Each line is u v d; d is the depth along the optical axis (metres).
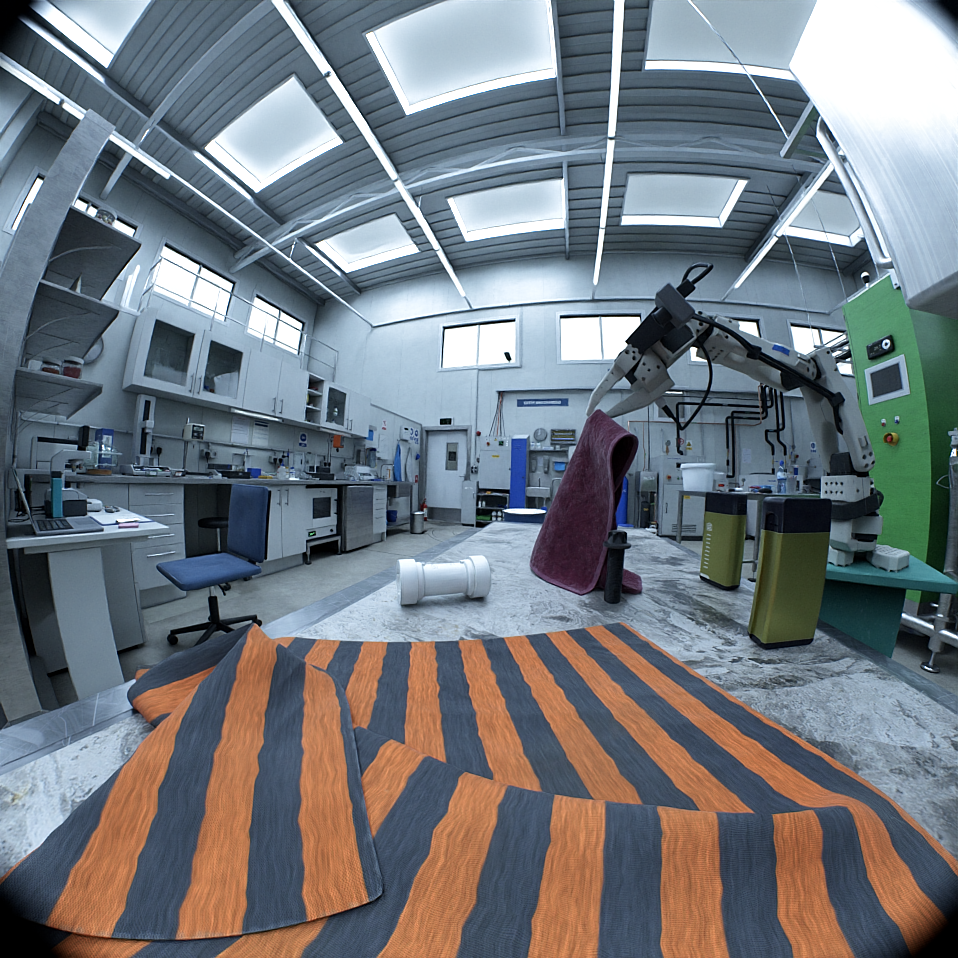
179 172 2.825
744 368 0.268
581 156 3.013
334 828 0.053
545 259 6.073
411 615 0.225
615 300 5.642
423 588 0.239
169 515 1.470
